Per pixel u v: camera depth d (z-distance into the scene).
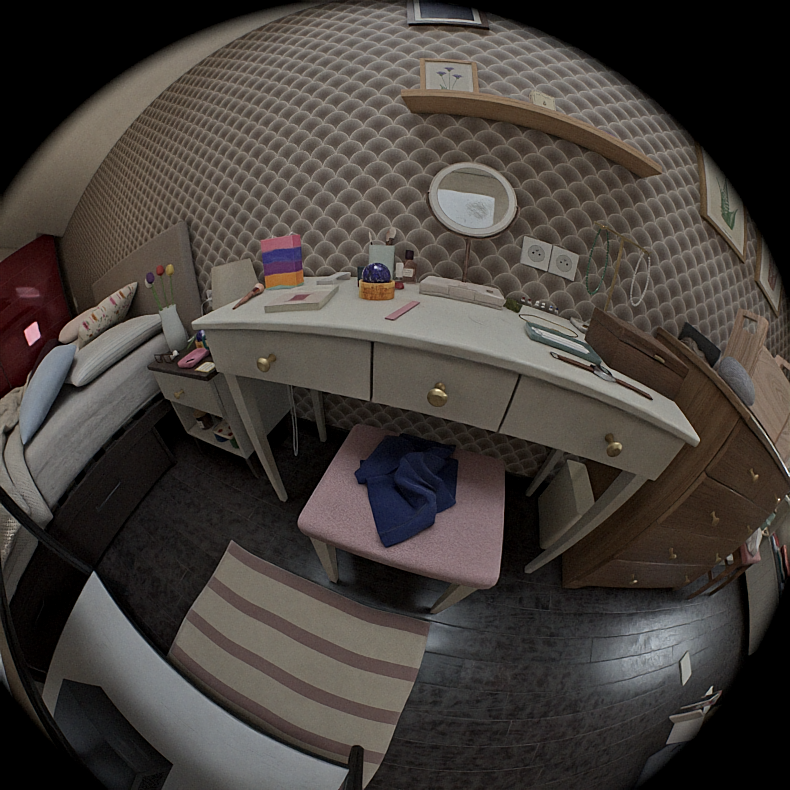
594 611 0.588
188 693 0.298
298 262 0.570
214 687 0.446
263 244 0.517
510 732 0.338
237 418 0.863
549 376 0.294
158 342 0.897
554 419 0.347
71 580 0.460
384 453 0.548
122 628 0.361
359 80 0.208
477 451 1.028
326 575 0.794
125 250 0.828
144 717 0.182
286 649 0.593
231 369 0.535
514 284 0.572
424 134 0.340
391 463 0.537
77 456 0.576
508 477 1.042
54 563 0.390
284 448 1.221
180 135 0.322
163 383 0.821
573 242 0.409
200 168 0.481
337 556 0.847
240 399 0.634
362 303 0.456
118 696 0.189
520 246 0.491
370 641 0.630
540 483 0.936
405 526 0.426
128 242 0.782
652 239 0.247
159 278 0.855
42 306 0.958
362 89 0.239
